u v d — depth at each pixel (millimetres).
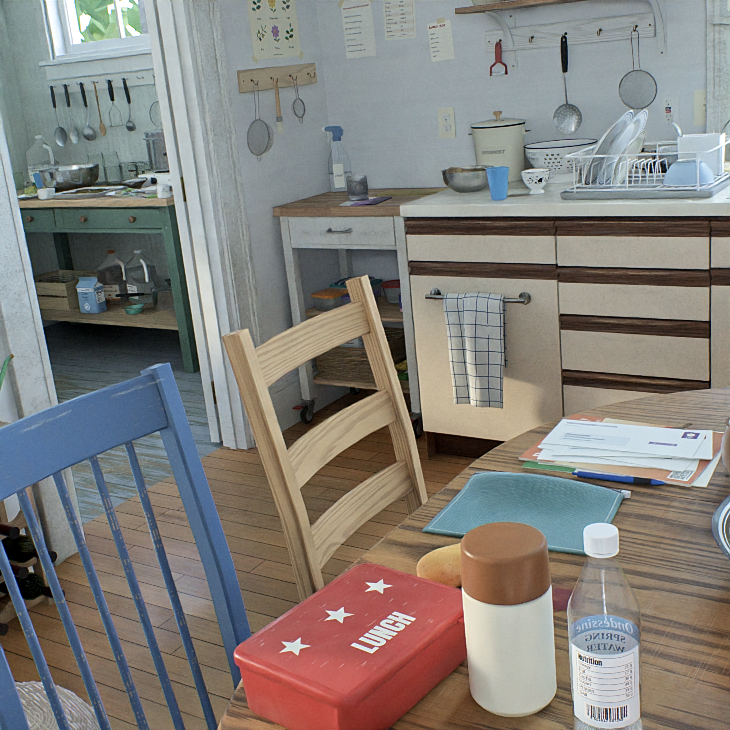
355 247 3696
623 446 1588
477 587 960
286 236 3846
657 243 2899
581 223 2998
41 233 6141
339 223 3695
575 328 3112
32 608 2830
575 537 1332
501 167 3206
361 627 1044
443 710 1015
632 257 2951
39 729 1525
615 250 2972
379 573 1149
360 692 940
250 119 3720
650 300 2960
